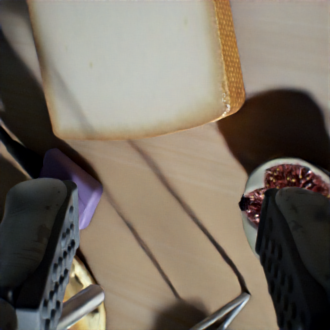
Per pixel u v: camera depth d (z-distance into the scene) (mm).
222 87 253
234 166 285
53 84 313
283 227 99
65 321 273
